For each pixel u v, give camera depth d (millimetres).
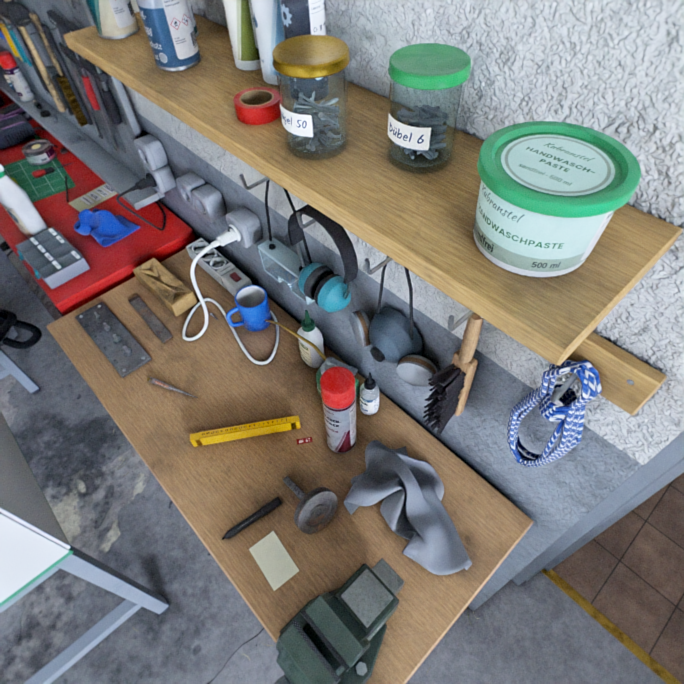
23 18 1366
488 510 929
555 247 366
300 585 858
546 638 1554
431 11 494
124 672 1536
